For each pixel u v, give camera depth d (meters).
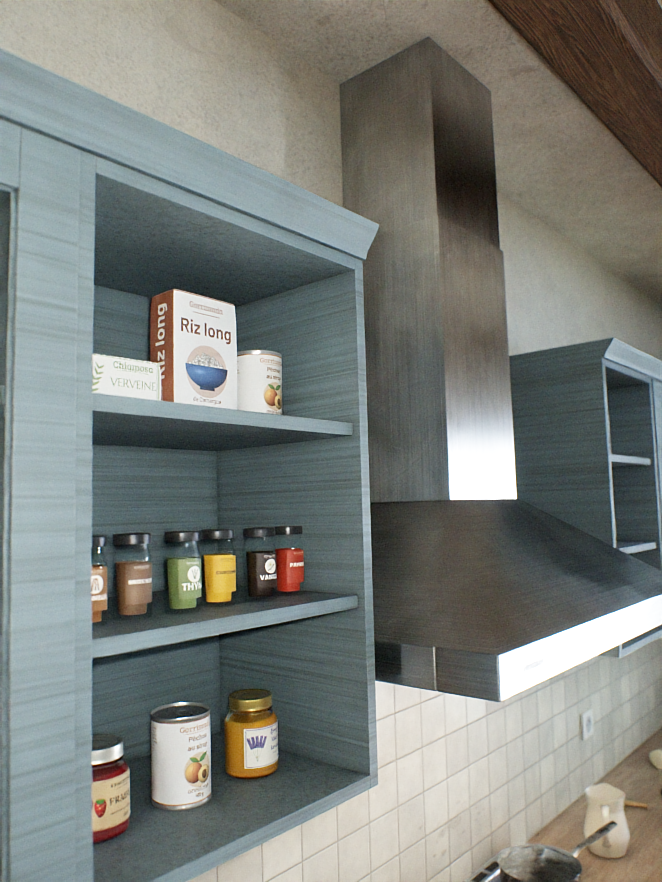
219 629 0.781
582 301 2.570
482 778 1.769
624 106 1.366
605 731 2.406
